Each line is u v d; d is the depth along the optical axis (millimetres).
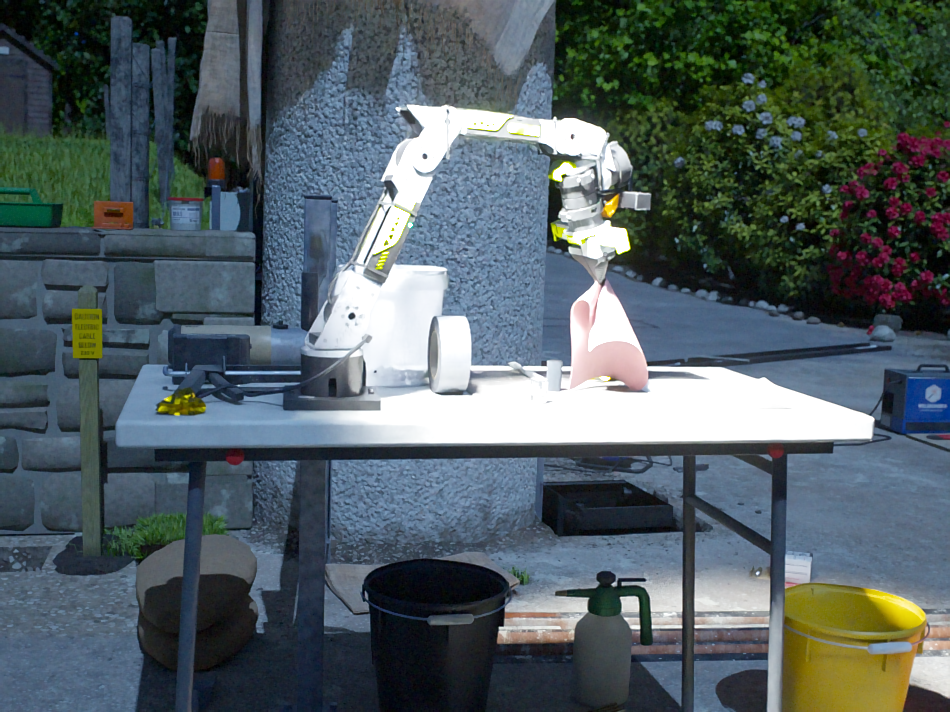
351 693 2487
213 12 3586
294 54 3511
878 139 13954
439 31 3376
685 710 2321
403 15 3362
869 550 3727
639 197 1852
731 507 4241
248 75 3480
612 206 1890
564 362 8331
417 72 3383
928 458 5269
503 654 2797
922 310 12285
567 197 1850
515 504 3744
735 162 15749
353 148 3423
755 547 3723
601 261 1872
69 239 3479
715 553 3642
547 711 2430
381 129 3400
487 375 2097
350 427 1623
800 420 1774
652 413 1766
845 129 13954
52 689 2440
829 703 2214
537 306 3768
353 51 3393
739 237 15505
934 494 4549
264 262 3748
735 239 15761
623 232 1812
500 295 3577
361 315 1724
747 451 1798
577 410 1764
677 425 1729
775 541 1896
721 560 3568
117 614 2909
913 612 2322
